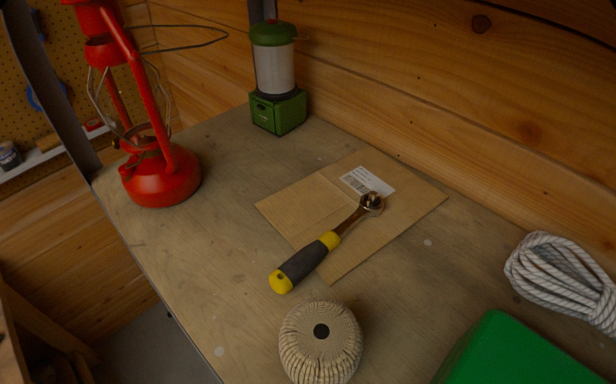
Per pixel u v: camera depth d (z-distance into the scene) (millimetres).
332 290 359
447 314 337
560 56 292
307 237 407
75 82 908
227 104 901
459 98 404
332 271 371
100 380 1467
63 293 1288
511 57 330
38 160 862
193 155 475
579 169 333
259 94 537
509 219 439
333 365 237
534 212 404
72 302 1347
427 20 379
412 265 382
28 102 834
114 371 1504
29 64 363
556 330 317
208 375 1514
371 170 501
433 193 464
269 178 495
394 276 372
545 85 318
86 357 1436
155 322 1703
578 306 286
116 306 1564
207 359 305
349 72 520
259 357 307
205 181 490
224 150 546
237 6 637
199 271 376
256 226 426
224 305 346
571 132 321
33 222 1051
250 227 425
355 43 479
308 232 413
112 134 1087
